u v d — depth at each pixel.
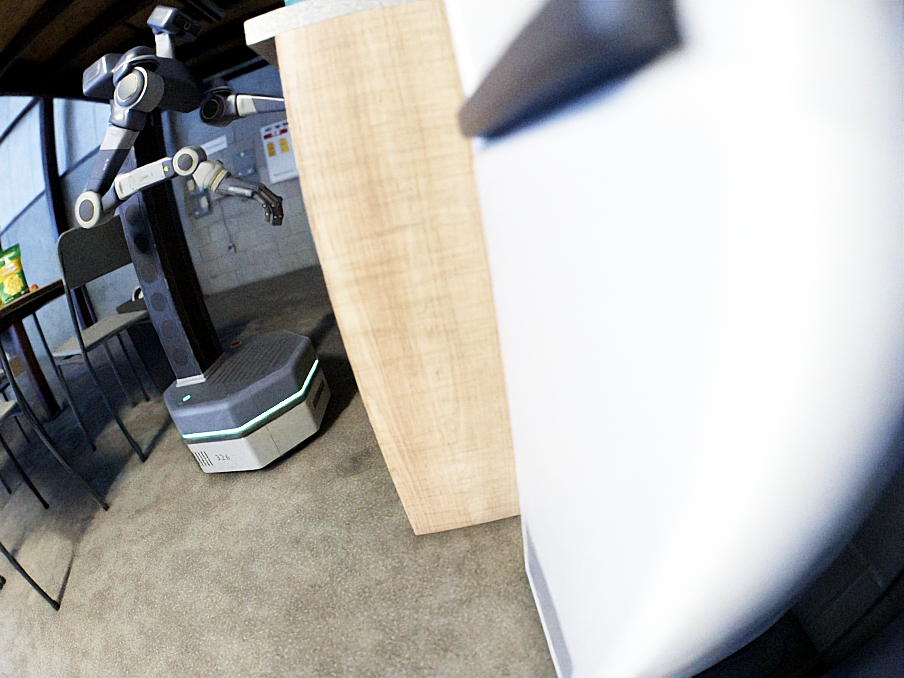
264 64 2.960
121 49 1.591
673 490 0.090
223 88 0.839
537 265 0.191
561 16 0.068
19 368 3.016
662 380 0.092
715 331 0.067
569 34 0.069
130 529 0.680
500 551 0.609
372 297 0.482
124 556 0.587
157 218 0.782
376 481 0.836
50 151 2.546
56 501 0.736
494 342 0.527
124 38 1.506
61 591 0.407
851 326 0.051
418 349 0.518
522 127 0.175
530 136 0.156
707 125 0.052
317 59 0.354
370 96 0.383
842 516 0.114
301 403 0.957
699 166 0.059
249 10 2.120
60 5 0.551
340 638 0.467
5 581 0.310
